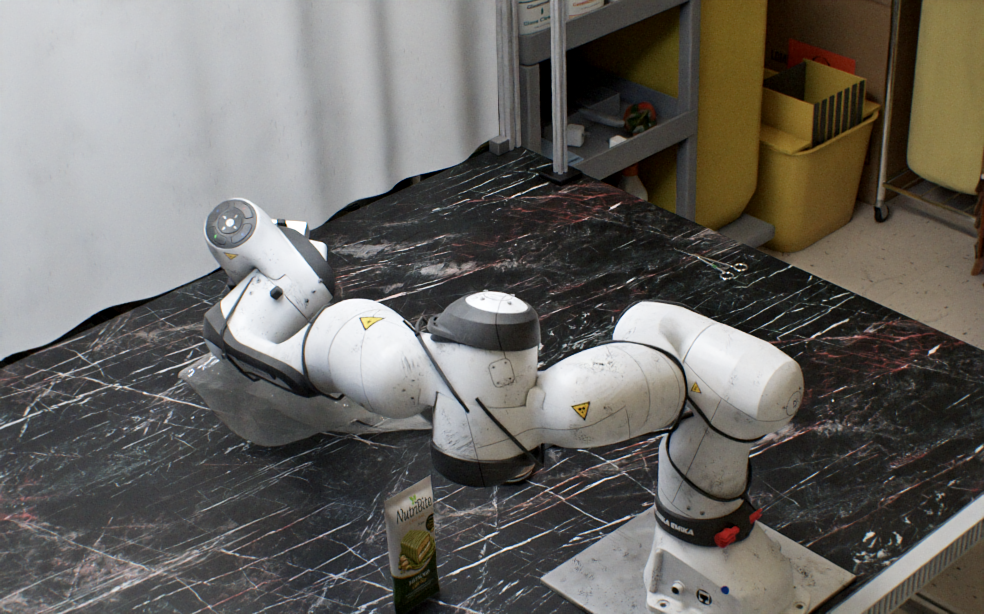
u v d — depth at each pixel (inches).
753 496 97.48
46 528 96.85
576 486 98.80
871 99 180.95
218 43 114.89
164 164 114.64
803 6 182.91
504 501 97.83
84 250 113.99
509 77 132.10
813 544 93.73
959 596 132.84
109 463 101.95
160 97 112.49
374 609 90.38
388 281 118.88
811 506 96.53
